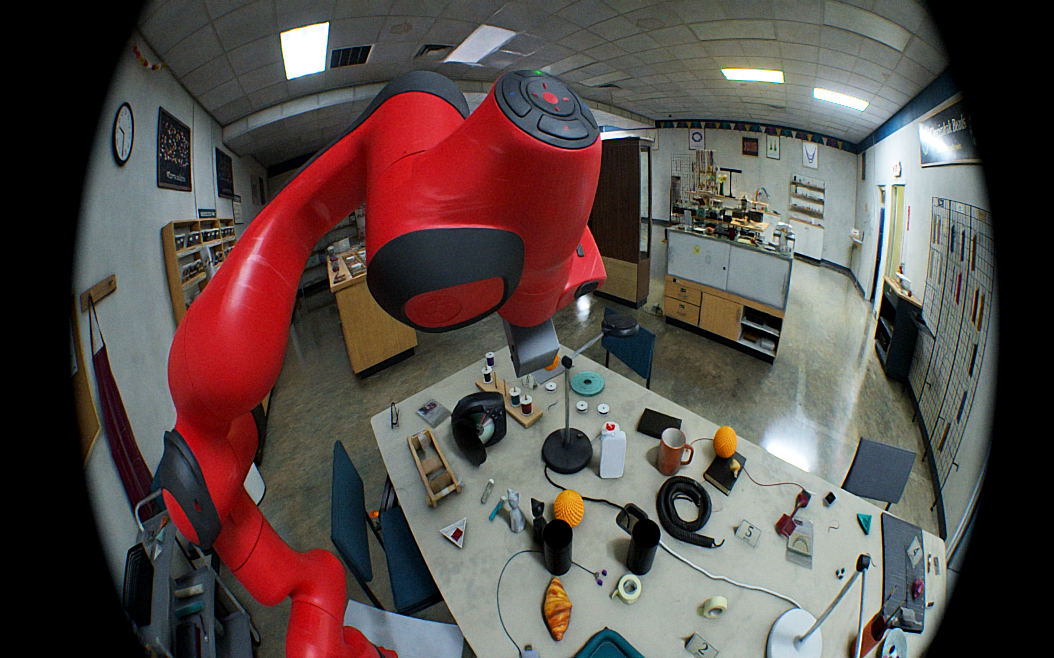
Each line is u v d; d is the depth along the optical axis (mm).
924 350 1032
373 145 187
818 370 2221
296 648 239
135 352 463
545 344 323
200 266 1481
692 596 513
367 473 1863
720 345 2927
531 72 161
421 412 1163
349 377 2969
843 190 4693
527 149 144
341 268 3172
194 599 367
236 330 154
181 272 1175
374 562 1314
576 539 701
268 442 2005
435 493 834
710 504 683
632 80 5116
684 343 3049
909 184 1307
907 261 1575
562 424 1077
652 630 477
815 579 394
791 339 2813
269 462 1806
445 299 182
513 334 322
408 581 842
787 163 6015
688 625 461
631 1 2321
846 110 2635
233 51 1109
